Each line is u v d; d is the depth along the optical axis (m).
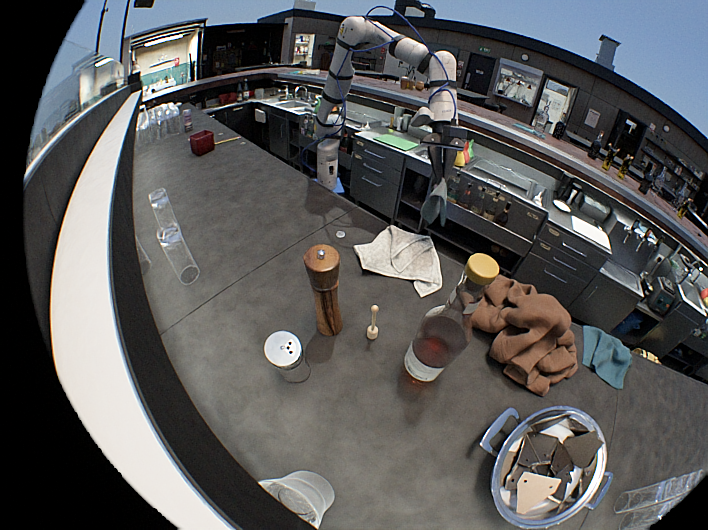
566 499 0.147
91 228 0.095
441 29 5.881
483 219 1.586
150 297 0.325
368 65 5.912
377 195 2.007
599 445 0.212
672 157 3.795
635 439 0.222
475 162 1.840
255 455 0.195
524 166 1.816
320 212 0.741
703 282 1.062
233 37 5.685
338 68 0.680
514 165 1.858
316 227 0.682
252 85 2.751
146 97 1.428
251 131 2.731
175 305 0.349
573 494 0.149
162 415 0.051
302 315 0.453
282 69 2.949
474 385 0.395
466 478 0.234
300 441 0.248
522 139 1.440
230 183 0.764
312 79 2.153
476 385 0.396
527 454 0.250
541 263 1.476
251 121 2.657
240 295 0.442
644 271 1.484
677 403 0.251
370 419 0.314
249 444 0.207
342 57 0.647
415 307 0.534
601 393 0.363
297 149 2.596
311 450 0.240
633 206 1.170
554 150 1.389
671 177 4.011
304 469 0.207
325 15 6.208
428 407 0.349
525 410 0.349
